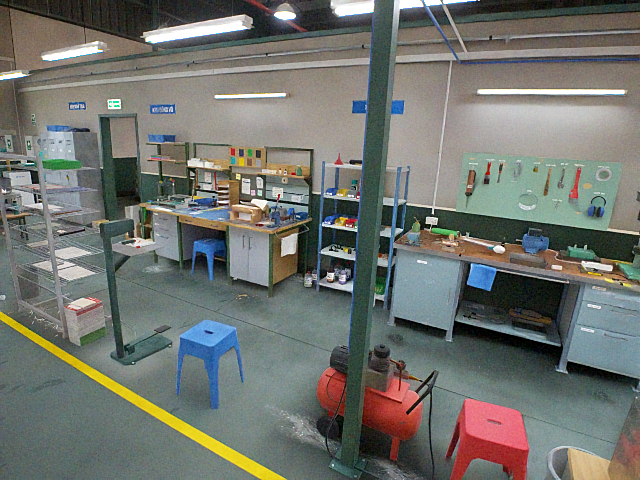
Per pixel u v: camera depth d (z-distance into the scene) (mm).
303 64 4250
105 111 6300
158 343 3059
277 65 4419
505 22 3235
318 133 4390
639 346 2636
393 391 2038
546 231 3436
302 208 4674
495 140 3487
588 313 2763
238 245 4231
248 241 4147
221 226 4299
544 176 3318
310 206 4614
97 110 6408
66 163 2949
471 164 3604
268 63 4519
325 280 4429
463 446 1698
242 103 4837
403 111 3849
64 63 8378
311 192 4577
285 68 4375
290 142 4605
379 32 1420
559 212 3319
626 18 2815
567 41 3044
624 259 3172
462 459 1700
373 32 1432
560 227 3371
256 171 4961
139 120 5908
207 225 4410
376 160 1538
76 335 2974
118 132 9900
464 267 3794
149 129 5833
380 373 2022
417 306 3446
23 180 7748
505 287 3724
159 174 5842
